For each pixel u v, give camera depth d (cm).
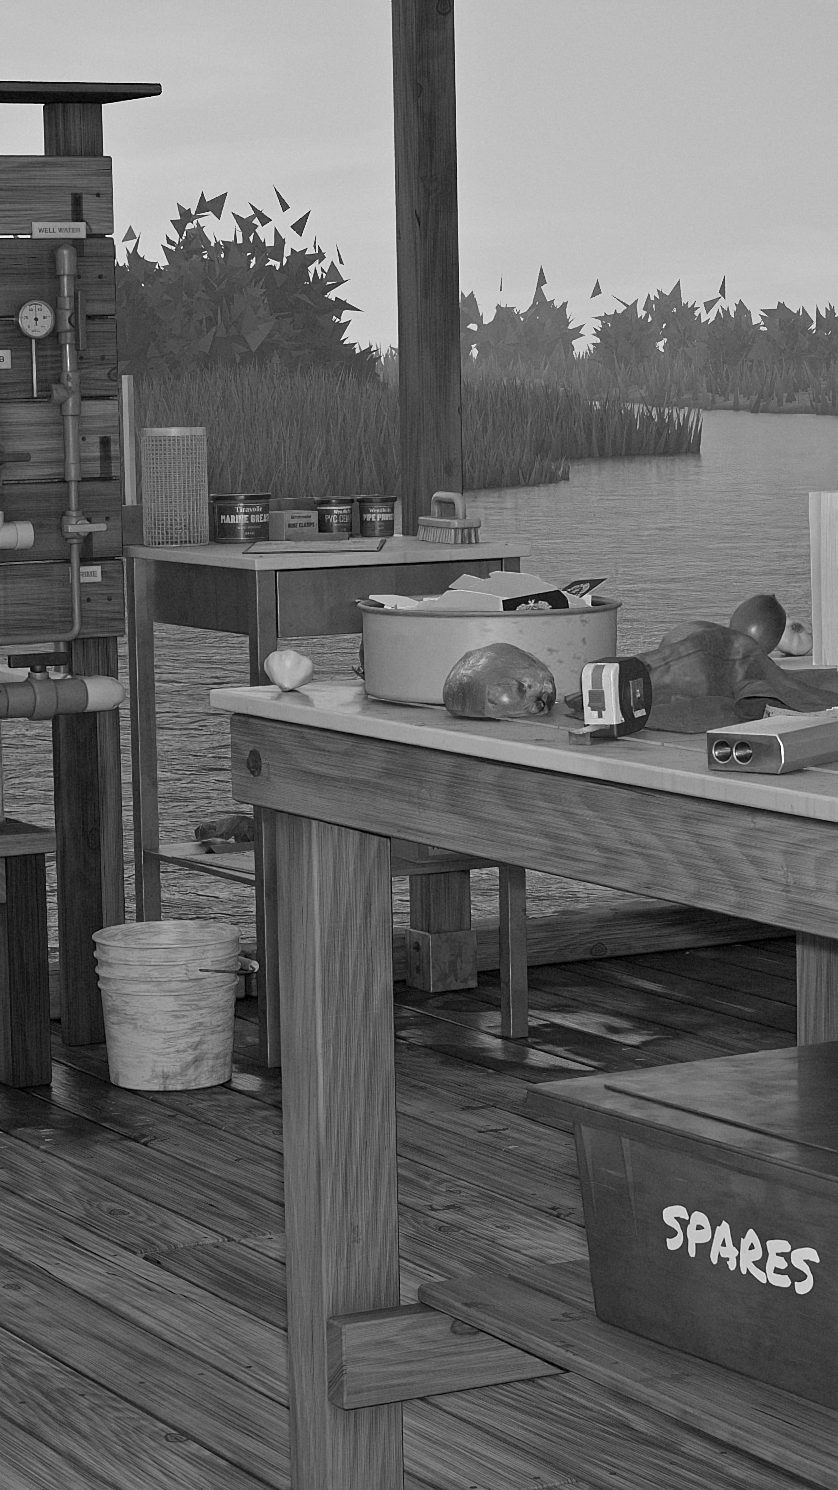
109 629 653.9
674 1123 338.7
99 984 608.4
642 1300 349.8
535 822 317.3
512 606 353.8
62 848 639.6
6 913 604.9
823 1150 326.4
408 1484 394.3
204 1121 581.1
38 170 640.3
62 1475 399.8
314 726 352.1
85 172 644.4
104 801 658.8
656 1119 340.6
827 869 278.9
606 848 307.2
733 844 290.1
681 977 700.4
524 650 345.9
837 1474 308.8
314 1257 370.1
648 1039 639.6
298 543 643.2
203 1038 603.6
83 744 639.2
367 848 366.9
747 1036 640.6
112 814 659.8
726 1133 334.1
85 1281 482.3
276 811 370.8
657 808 299.7
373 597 362.8
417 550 624.1
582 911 724.3
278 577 614.1
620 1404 422.1
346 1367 366.3
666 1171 342.9
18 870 604.7
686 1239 341.8
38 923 607.1
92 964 643.5
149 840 661.5
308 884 365.6
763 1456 318.2
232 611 626.5
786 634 395.6
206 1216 516.7
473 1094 596.2
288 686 367.7
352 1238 369.9
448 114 675.9
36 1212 521.1
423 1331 370.1
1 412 640.8
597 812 308.1
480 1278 374.7
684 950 730.9
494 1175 538.4
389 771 340.4
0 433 637.0
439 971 689.5
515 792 320.0
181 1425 417.4
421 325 677.1
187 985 600.7
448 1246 497.0
